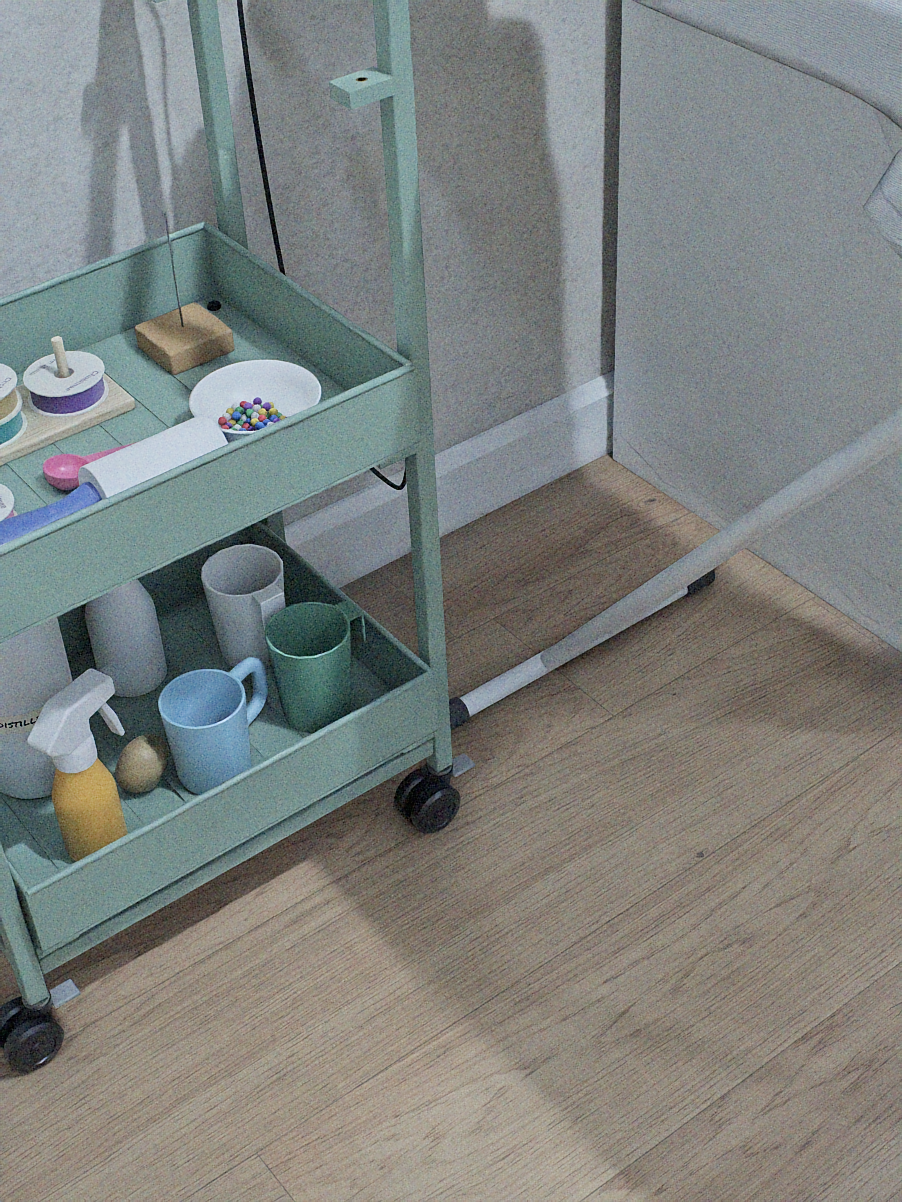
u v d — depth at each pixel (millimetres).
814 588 1824
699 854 1562
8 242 1427
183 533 1216
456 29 1601
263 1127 1364
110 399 1362
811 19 905
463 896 1536
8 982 1483
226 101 1374
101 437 1340
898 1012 1422
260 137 1402
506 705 1720
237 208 1434
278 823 1472
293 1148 1349
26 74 1360
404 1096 1381
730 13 951
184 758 1437
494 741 1682
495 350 1852
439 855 1574
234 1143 1354
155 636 1540
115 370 1412
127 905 1378
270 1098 1384
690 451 1898
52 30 1355
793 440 1749
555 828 1593
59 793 1367
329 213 1620
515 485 1963
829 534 1766
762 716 1693
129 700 1559
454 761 1597
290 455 1242
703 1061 1394
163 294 1464
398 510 1864
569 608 1828
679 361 1845
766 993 1442
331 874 1562
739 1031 1415
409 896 1539
